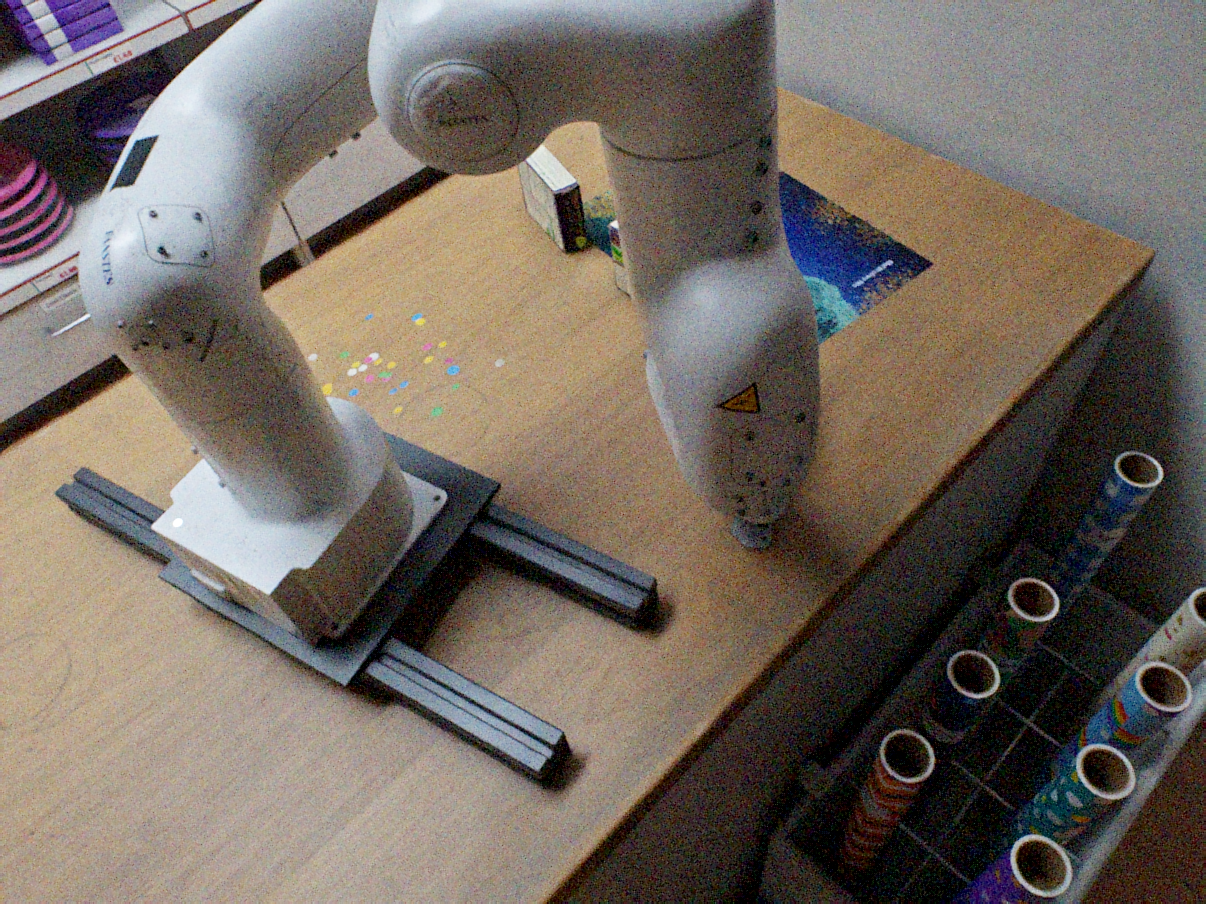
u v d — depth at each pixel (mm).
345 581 576
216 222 438
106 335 433
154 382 459
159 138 455
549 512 681
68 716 612
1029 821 794
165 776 581
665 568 644
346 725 592
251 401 482
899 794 721
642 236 408
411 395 766
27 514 722
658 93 342
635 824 567
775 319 398
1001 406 707
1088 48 757
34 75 1686
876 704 1152
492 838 541
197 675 623
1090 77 771
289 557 543
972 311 771
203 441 499
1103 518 891
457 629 628
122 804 573
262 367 475
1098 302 765
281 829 555
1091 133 801
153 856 551
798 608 616
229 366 458
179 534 560
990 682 747
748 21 333
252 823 559
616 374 761
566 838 538
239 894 534
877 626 829
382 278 860
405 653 587
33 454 760
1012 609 775
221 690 615
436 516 641
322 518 559
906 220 849
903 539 695
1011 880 659
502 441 727
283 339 491
